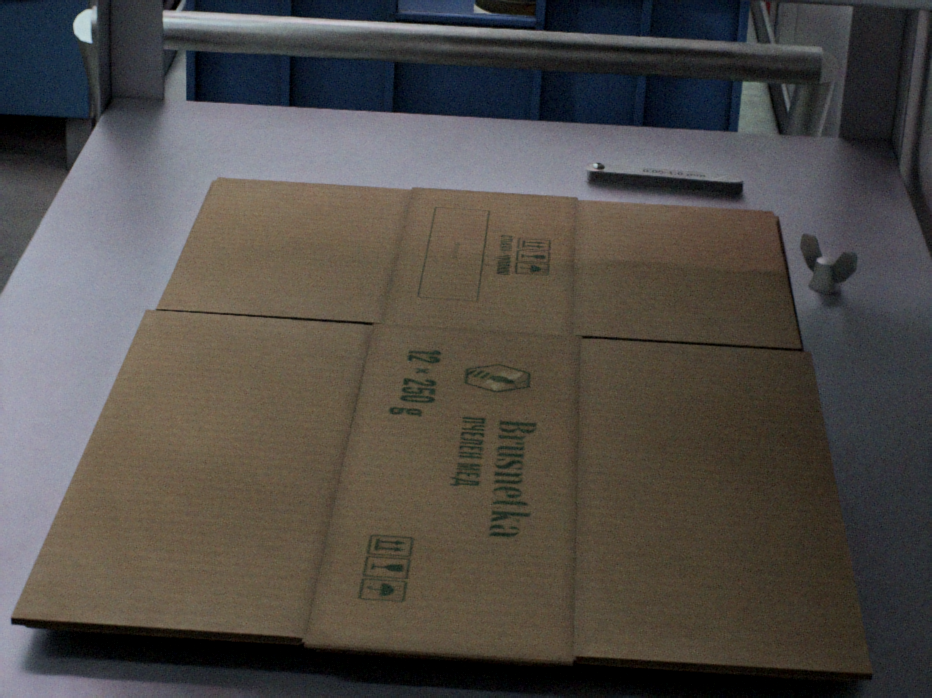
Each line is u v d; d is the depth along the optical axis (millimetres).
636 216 1317
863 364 1170
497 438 1045
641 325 1166
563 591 926
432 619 902
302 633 890
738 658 886
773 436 1058
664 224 1306
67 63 3878
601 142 1451
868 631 938
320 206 1307
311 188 1335
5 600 930
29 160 4026
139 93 1489
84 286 1214
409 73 1730
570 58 1503
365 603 911
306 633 890
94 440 1025
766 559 956
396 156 1412
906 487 1052
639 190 1378
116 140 1415
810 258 1258
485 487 1002
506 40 1504
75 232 1280
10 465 1033
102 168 1371
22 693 870
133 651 900
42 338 1154
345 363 1109
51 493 1011
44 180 3943
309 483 998
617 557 953
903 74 1447
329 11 1713
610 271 1234
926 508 1034
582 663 893
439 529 967
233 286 1189
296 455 1021
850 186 1400
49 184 3927
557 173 1398
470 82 1731
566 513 985
